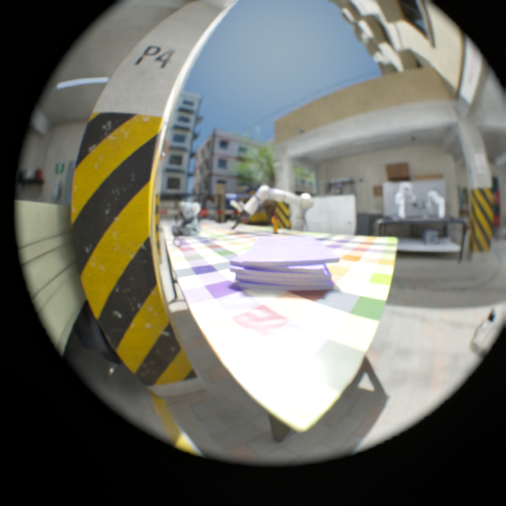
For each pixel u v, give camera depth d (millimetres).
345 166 4520
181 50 302
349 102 2463
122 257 252
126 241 267
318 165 5307
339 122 2707
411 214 2453
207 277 271
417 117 1488
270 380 64
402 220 1796
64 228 123
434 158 2314
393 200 2798
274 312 171
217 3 277
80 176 156
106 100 169
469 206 2276
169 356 265
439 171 2239
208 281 254
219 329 128
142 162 302
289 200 1008
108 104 180
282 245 353
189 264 332
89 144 165
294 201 1010
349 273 277
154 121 311
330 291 216
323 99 2932
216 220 7253
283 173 3971
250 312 169
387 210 2913
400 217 1890
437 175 2240
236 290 230
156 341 256
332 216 3075
